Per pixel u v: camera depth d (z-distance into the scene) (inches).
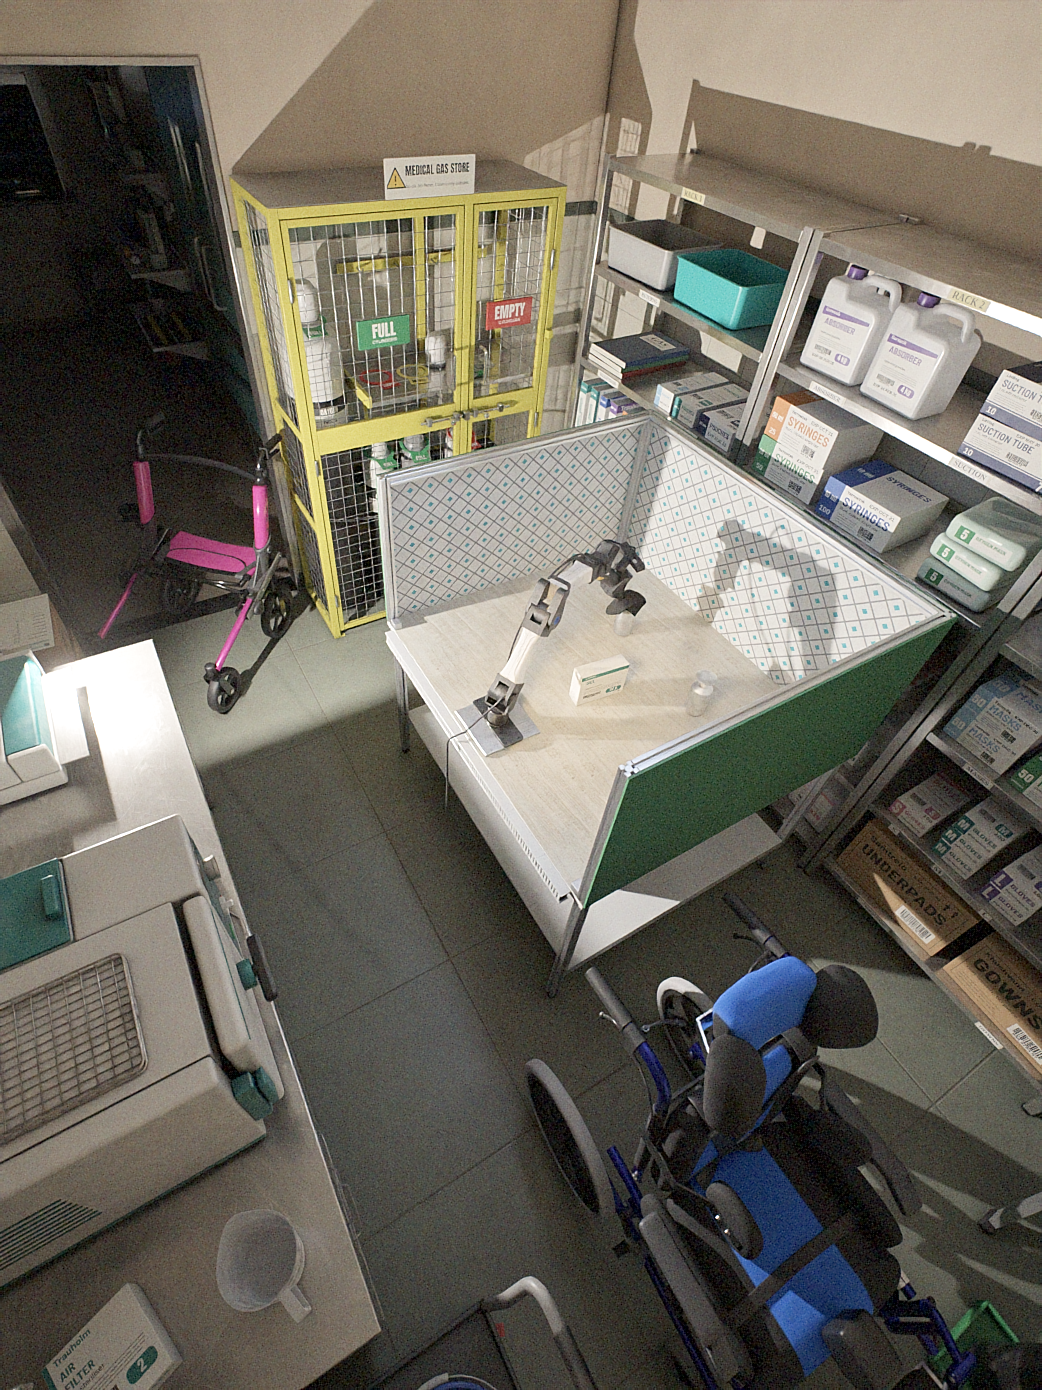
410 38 92.01
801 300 74.41
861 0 74.81
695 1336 61.72
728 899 60.76
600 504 101.34
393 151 99.64
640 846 63.53
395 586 89.83
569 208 117.97
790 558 81.78
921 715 77.93
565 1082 82.97
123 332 213.73
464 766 103.33
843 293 71.69
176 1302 43.10
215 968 42.28
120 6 77.25
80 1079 37.73
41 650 98.09
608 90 108.93
